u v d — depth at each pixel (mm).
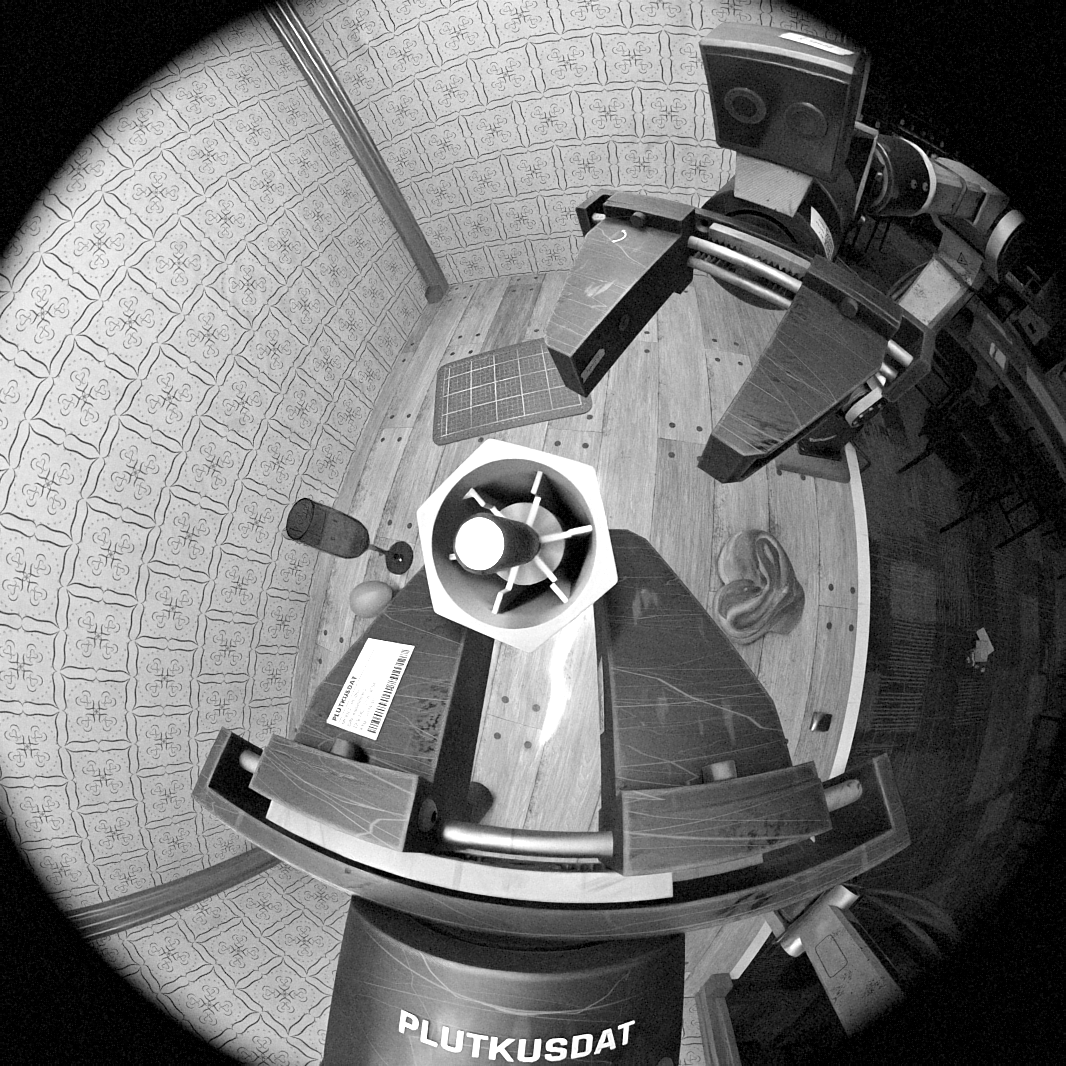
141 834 141
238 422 360
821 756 284
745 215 65
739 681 53
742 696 51
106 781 127
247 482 397
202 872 204
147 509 244
